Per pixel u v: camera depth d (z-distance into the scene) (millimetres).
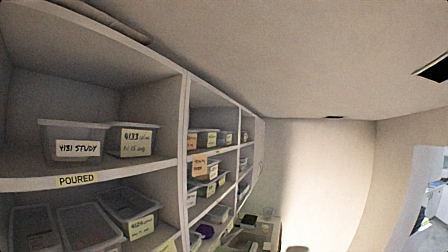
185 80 320
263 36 247
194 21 210
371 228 782
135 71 273
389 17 77
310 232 1366
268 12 179
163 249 229
